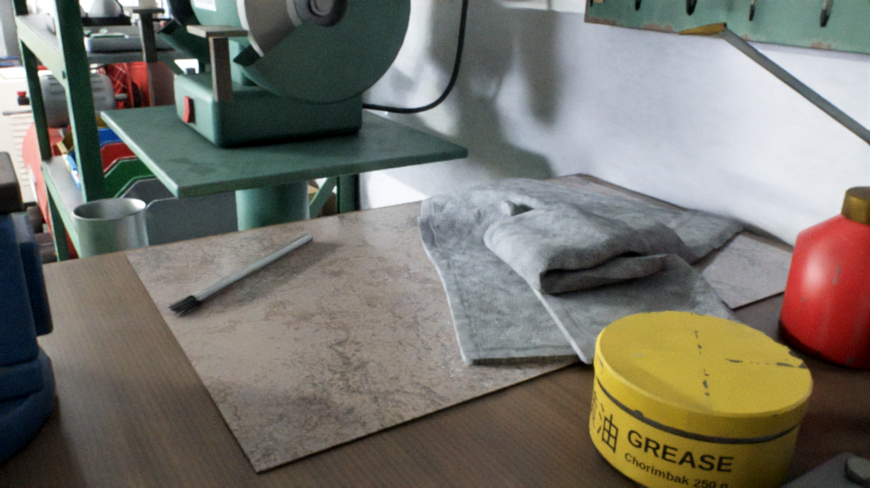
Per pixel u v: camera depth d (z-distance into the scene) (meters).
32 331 0.327
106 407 0.368
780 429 0.295
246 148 0.791
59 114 2.240
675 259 0.488
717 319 0.365
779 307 0.491
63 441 0.341
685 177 0.689
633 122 0.732
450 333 0.444
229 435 0.348
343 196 1.297
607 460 0.331
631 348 0.336
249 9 0.671
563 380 0.400
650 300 0.474
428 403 0.373
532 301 0.478
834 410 0.378
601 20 0.702
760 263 0.559
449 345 0.430
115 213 0.858
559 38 0.801
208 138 0.800
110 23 1.309
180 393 0.381
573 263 0.475
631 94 0.728
